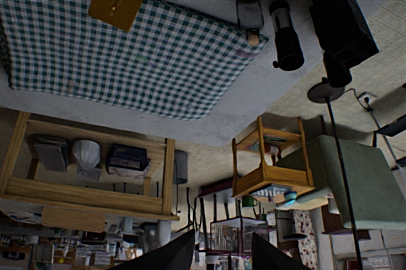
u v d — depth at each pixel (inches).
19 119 69.31
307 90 74.57
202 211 146.51
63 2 17.04
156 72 23.61
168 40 20.29
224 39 20.00
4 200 60.25
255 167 126.55
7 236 176.84
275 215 198.16
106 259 280.52
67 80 23.80
